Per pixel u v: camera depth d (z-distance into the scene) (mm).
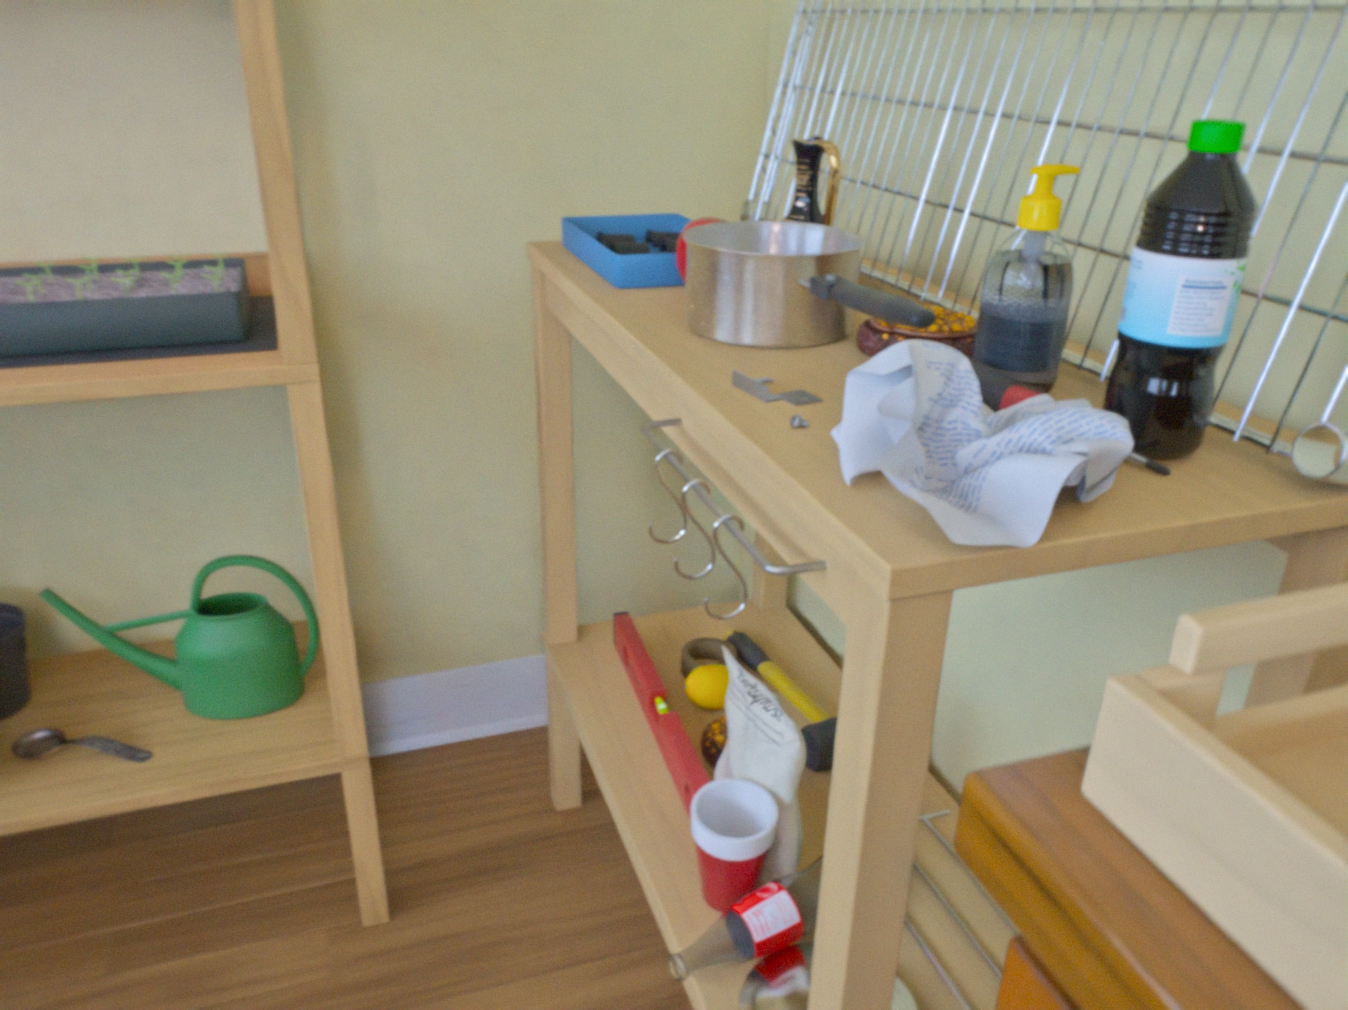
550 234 1507
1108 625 971
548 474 1390
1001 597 1125
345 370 1490
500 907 1448
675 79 1477
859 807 607
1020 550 556
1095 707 1002
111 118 1276
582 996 1318
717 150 1537
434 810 1623
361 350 1486
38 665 1464
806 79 1403
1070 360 815
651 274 1077
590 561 1748
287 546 1566
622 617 1474
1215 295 619
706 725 1337
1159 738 267
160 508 1483
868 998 676
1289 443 707
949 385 624
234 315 1131
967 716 1217
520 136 1439
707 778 1163
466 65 1381
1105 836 285
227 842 1551
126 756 1278
